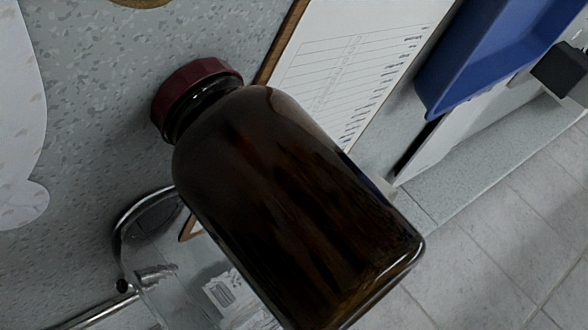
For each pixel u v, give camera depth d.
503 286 0.925
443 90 0.556
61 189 0.313
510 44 0.745
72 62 0.248
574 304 0.965
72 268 0.392
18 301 0.375
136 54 0.272
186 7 0.271
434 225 0.917
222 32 0.306
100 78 0.268
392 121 0.662
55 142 0.280
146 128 0.325
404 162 0.845
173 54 0.292
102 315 0.465
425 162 0.896
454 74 0.541
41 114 0.249
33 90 0.235
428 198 0.955
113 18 0.245
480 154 1.103
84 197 0.335
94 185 0.333
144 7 0.190
